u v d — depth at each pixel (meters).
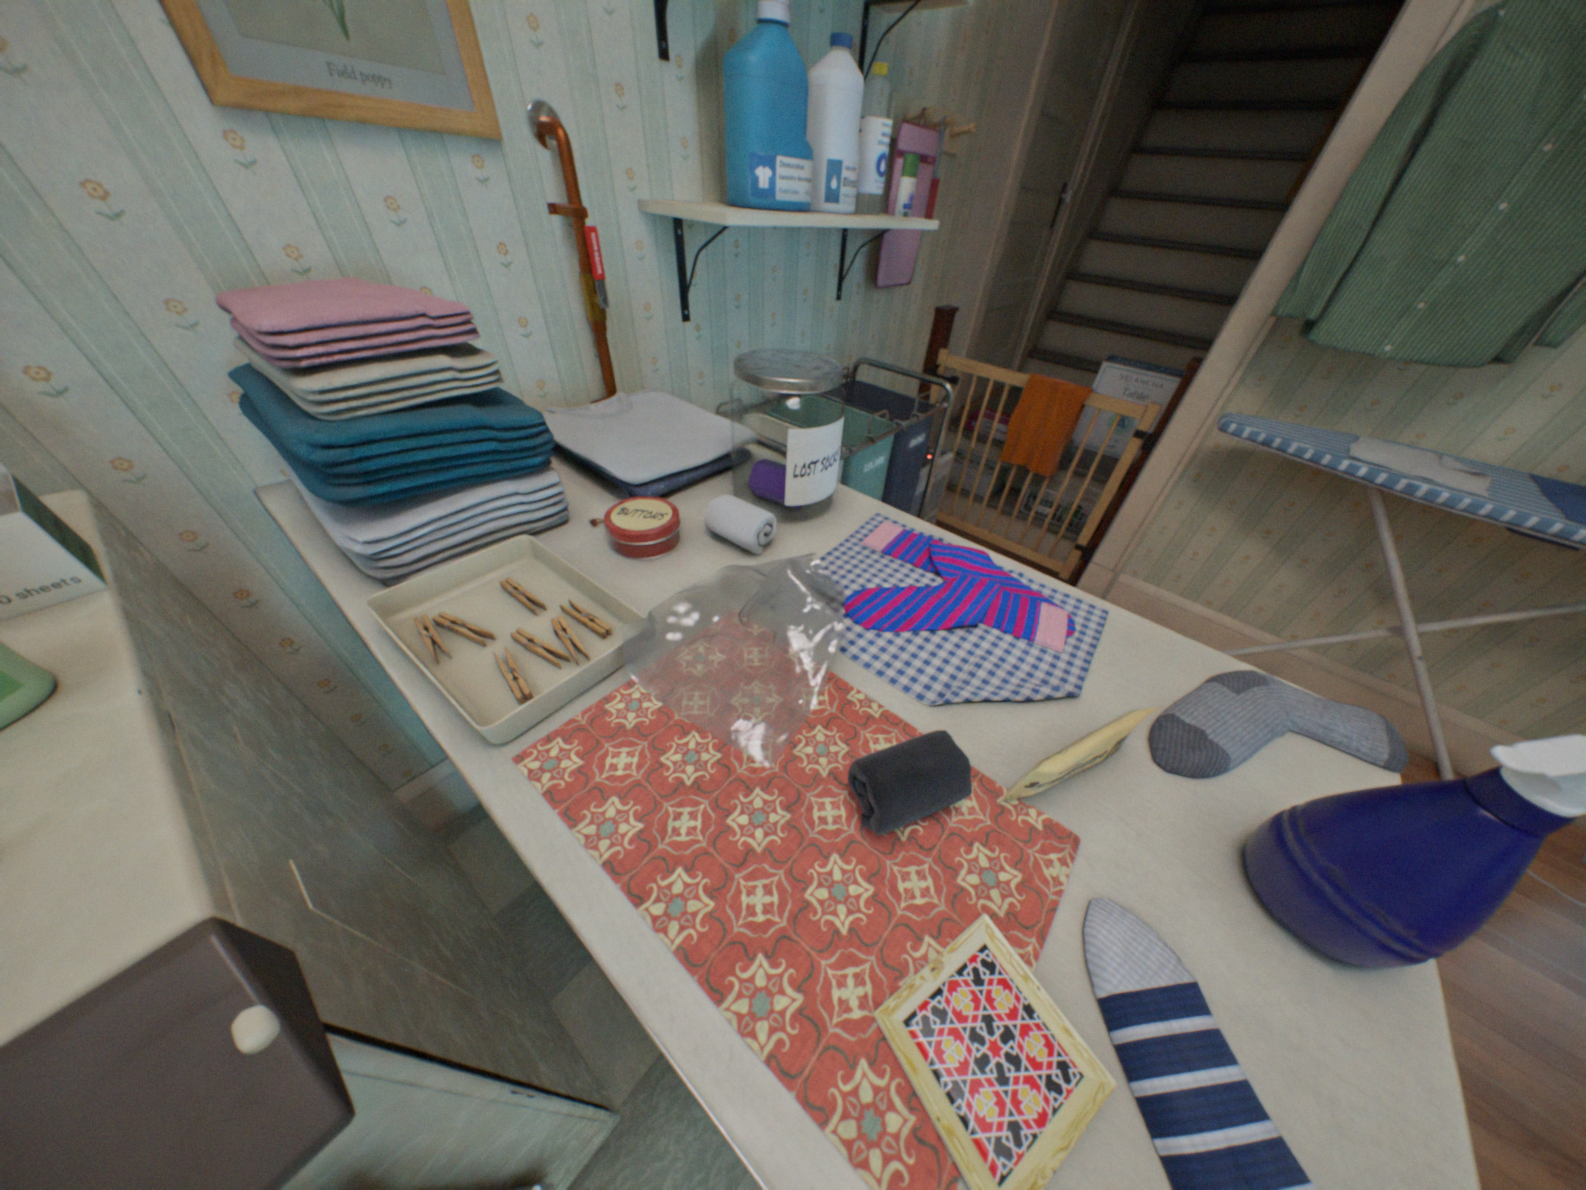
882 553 0.671
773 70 0.793
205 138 0.526
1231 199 2.534
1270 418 1.443
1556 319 0.946
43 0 0.434
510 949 0.931
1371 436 1.333
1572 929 1.204
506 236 0.766
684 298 1.046
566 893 0.330
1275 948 0.339
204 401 0.607
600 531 0.659
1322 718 0.477
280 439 0.470
